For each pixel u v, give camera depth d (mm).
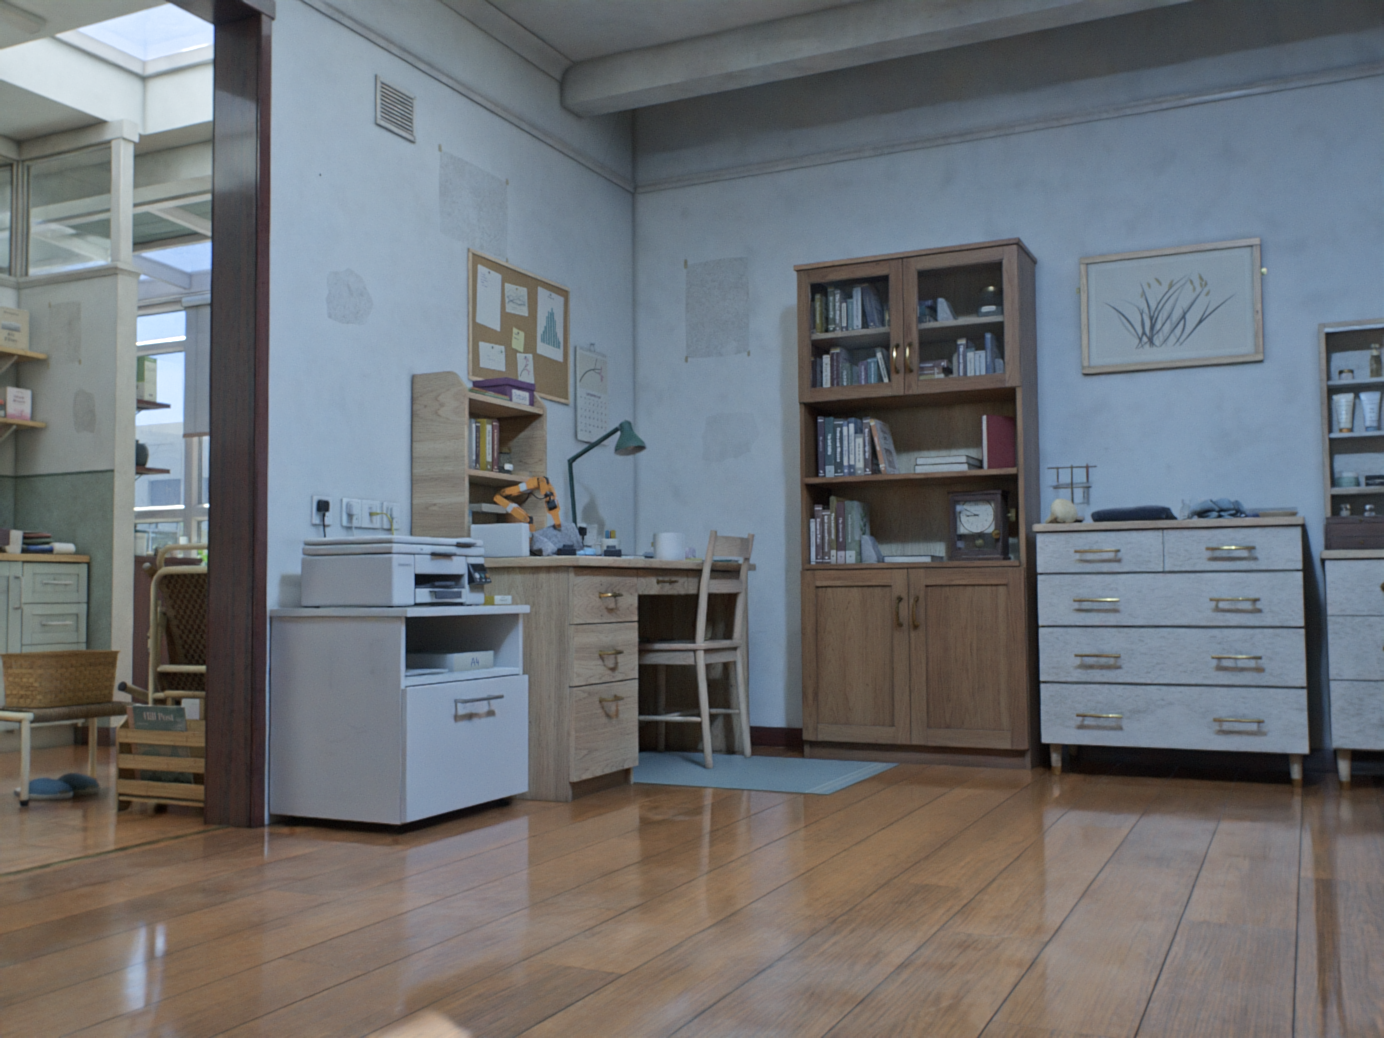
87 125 5817
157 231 7958
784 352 5392
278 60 3756
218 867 3046
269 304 3671
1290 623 4115
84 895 2774
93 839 3416
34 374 5881
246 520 3616
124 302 5701
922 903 2633
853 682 4849
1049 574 4462
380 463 4110
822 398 4947
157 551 5895
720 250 5542
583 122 5355
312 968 2213
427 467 4215
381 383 4127
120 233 5711
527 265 4931
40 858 3174
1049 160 4957
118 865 3081
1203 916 2514
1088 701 4369
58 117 5718
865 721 4822
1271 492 4568
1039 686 4763
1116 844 3227
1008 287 4659
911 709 4741
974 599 4668
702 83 4981
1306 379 4537
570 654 3964
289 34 3801
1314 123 4564
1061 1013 1945
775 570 5364
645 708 5348
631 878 2886
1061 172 4935
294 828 3547
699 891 2755
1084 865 2984
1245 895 2683
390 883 2859
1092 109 4877
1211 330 4668
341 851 3221
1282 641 4123
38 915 2604
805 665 4926
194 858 3153
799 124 5411
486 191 4697
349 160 4023
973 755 4667
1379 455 4414
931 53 5178
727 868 2982
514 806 3878
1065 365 4895
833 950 2294
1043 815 3649
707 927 2460
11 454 5896
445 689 3586
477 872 2963
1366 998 2008
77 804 3998
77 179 6387
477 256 4624
